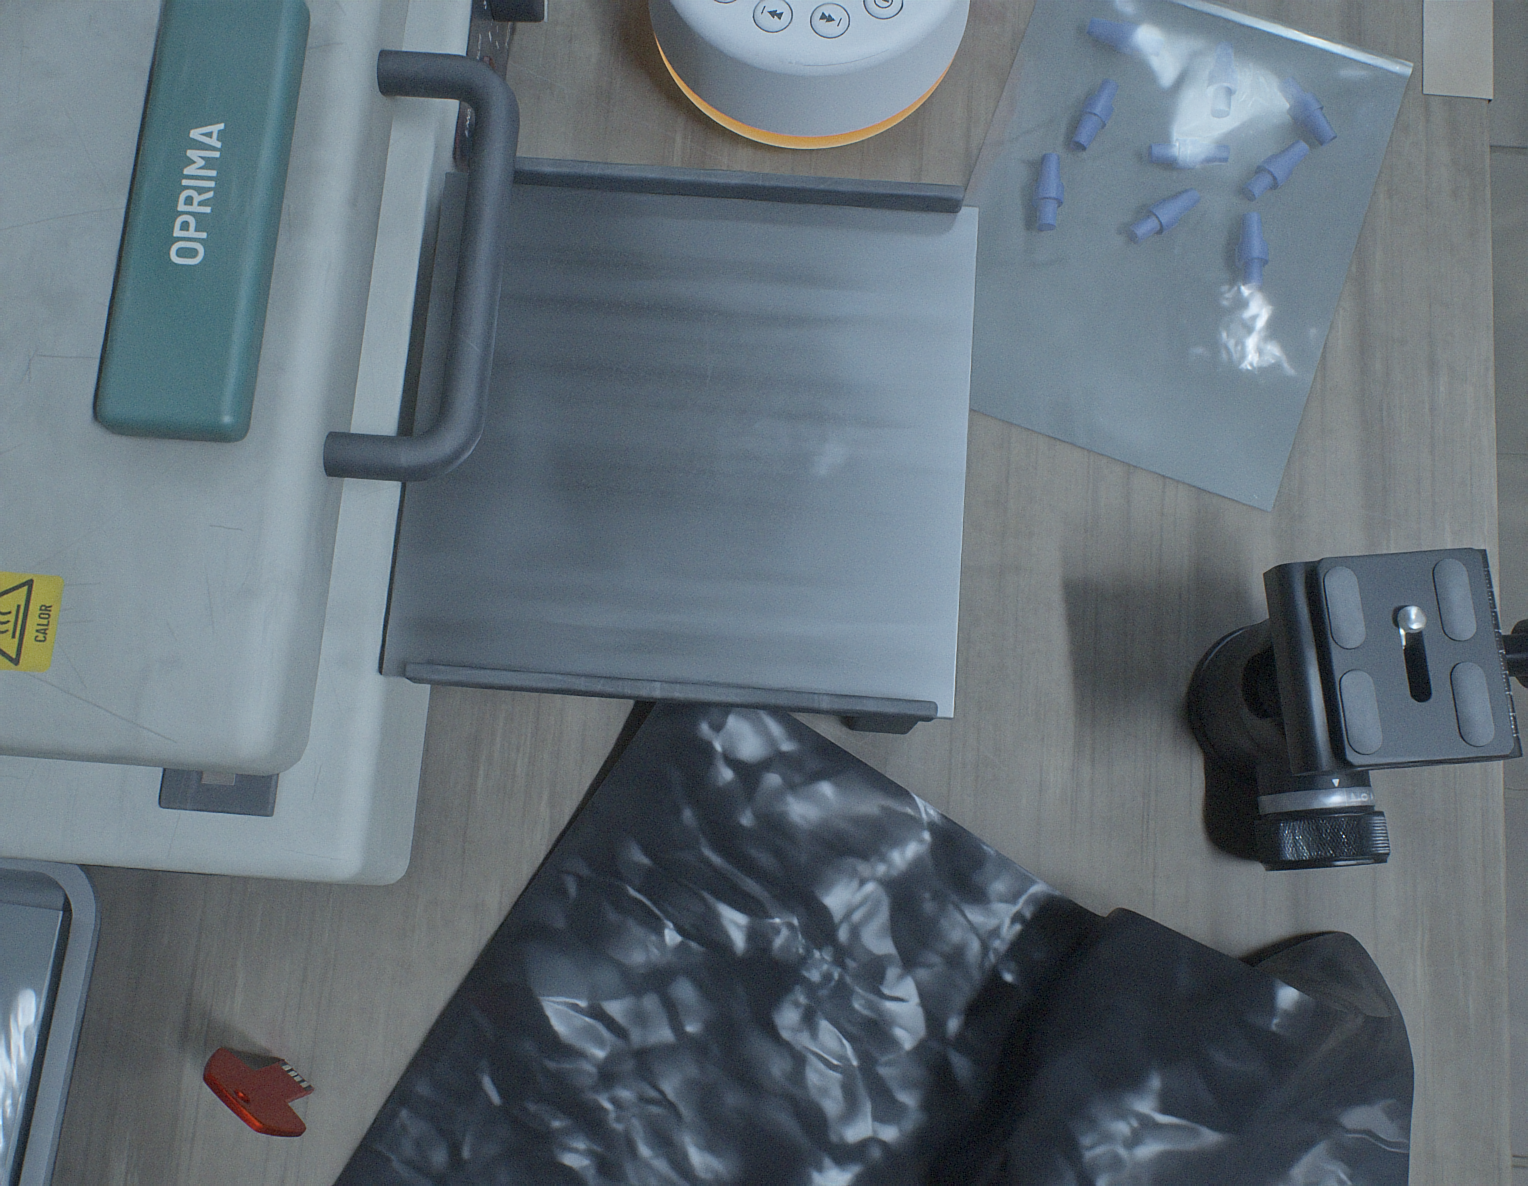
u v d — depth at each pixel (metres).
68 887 0.407
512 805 0.440
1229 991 0.368
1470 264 0.472
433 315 0.395
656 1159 0.416
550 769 0.442
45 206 0.351
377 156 0.376
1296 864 0.403
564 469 0.386
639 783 0.429
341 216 0.355
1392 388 0.464
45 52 0.359
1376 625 0.352
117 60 0.359
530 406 0.390
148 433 0.331
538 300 0.396
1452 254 0.473
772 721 0.426
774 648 0.377
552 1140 0.416
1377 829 0.403
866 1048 0.419
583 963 0.425
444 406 0.353
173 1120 0.423
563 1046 0.418
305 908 0.435
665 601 0.379
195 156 0.338
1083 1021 0.382
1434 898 0.433
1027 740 0.443
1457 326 0.468
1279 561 0.453
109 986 0.431
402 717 0.404
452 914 0.434
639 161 0.481
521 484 0.386
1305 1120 0.392
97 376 0.343
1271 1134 0.383
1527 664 0.360
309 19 0.354
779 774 0.425
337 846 0.371
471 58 0.371
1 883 0.430
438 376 0.392
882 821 0.430
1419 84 0.484
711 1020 0.422
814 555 0.381
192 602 0.332
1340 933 0.429
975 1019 0.423
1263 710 0.398
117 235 0.350
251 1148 0.422
